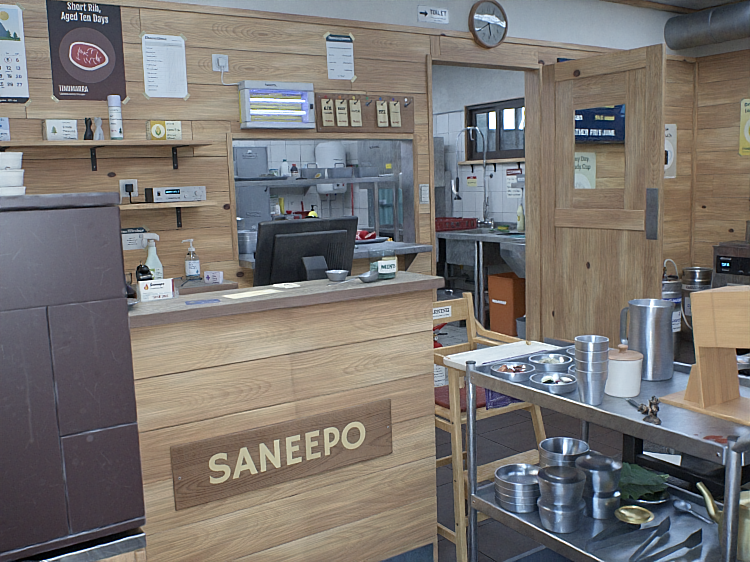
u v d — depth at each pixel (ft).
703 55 18.999
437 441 12.519
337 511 7.012
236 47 12.419
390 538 7.394
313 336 6.675
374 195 15.730
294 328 6.561
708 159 19.197
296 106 13.074
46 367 3.639
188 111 12.090
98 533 3.861
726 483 4.218
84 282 3.697
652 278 14.272
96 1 11.101
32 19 10.684
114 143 10.801
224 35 12.284
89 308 3.723
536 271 16.888
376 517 7.271
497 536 9.130
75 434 3.750
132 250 11.830
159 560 6.093
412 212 14.808
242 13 12.372
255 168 27.300
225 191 12.621
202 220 12.412
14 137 10.724
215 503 6.317
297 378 6.629
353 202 30.489
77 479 3.775
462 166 24.434
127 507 3.933
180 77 11.952
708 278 18.941
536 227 16.742
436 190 25.191
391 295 7.095
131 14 11.437
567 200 15.875
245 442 6.368
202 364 6.126
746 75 18.084
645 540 5.484
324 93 13.359
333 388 6.847
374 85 13.967
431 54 14.607
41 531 3.702
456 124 24.463
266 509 6.593
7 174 4.616
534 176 16.626
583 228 15.594
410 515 7.504
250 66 12.590
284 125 12.745
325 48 13.327
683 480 6.633
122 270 3.794
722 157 18.860
